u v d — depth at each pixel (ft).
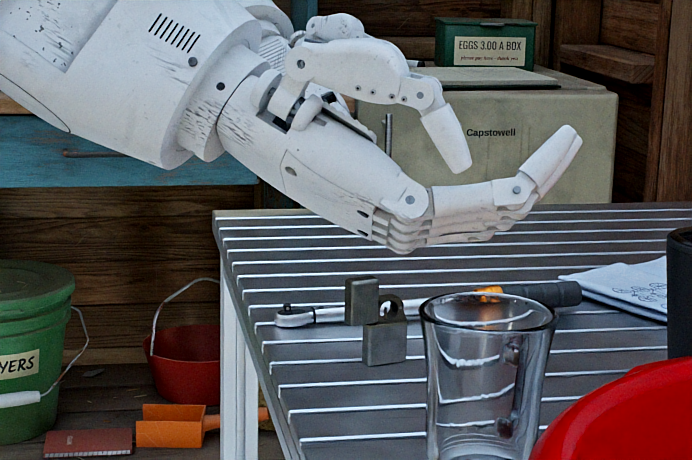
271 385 3.457
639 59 7.591
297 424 3.047
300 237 4.945
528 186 1.703
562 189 7.173
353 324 3.408
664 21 6.948
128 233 8.795
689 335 3.218
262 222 5.175
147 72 1.756
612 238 5.038
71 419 7.503
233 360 5.377
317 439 2.967
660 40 7.004
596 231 5.175
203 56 1.743
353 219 1.822
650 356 3.610
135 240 8.816
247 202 8.904
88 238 8.751
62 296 7.067
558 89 7.250
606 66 7.774
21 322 6.887
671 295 3.255
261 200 8.619
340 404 3.184
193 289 8.979
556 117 7.065
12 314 6.768
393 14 8.784
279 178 1.824
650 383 2.089
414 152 6.958
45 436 7.243
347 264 4.544
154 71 1.755
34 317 6.940
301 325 3.797
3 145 6.268
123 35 1.770
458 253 4.740
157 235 8.837
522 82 7.111
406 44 8.553
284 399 3.215
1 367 6.936
